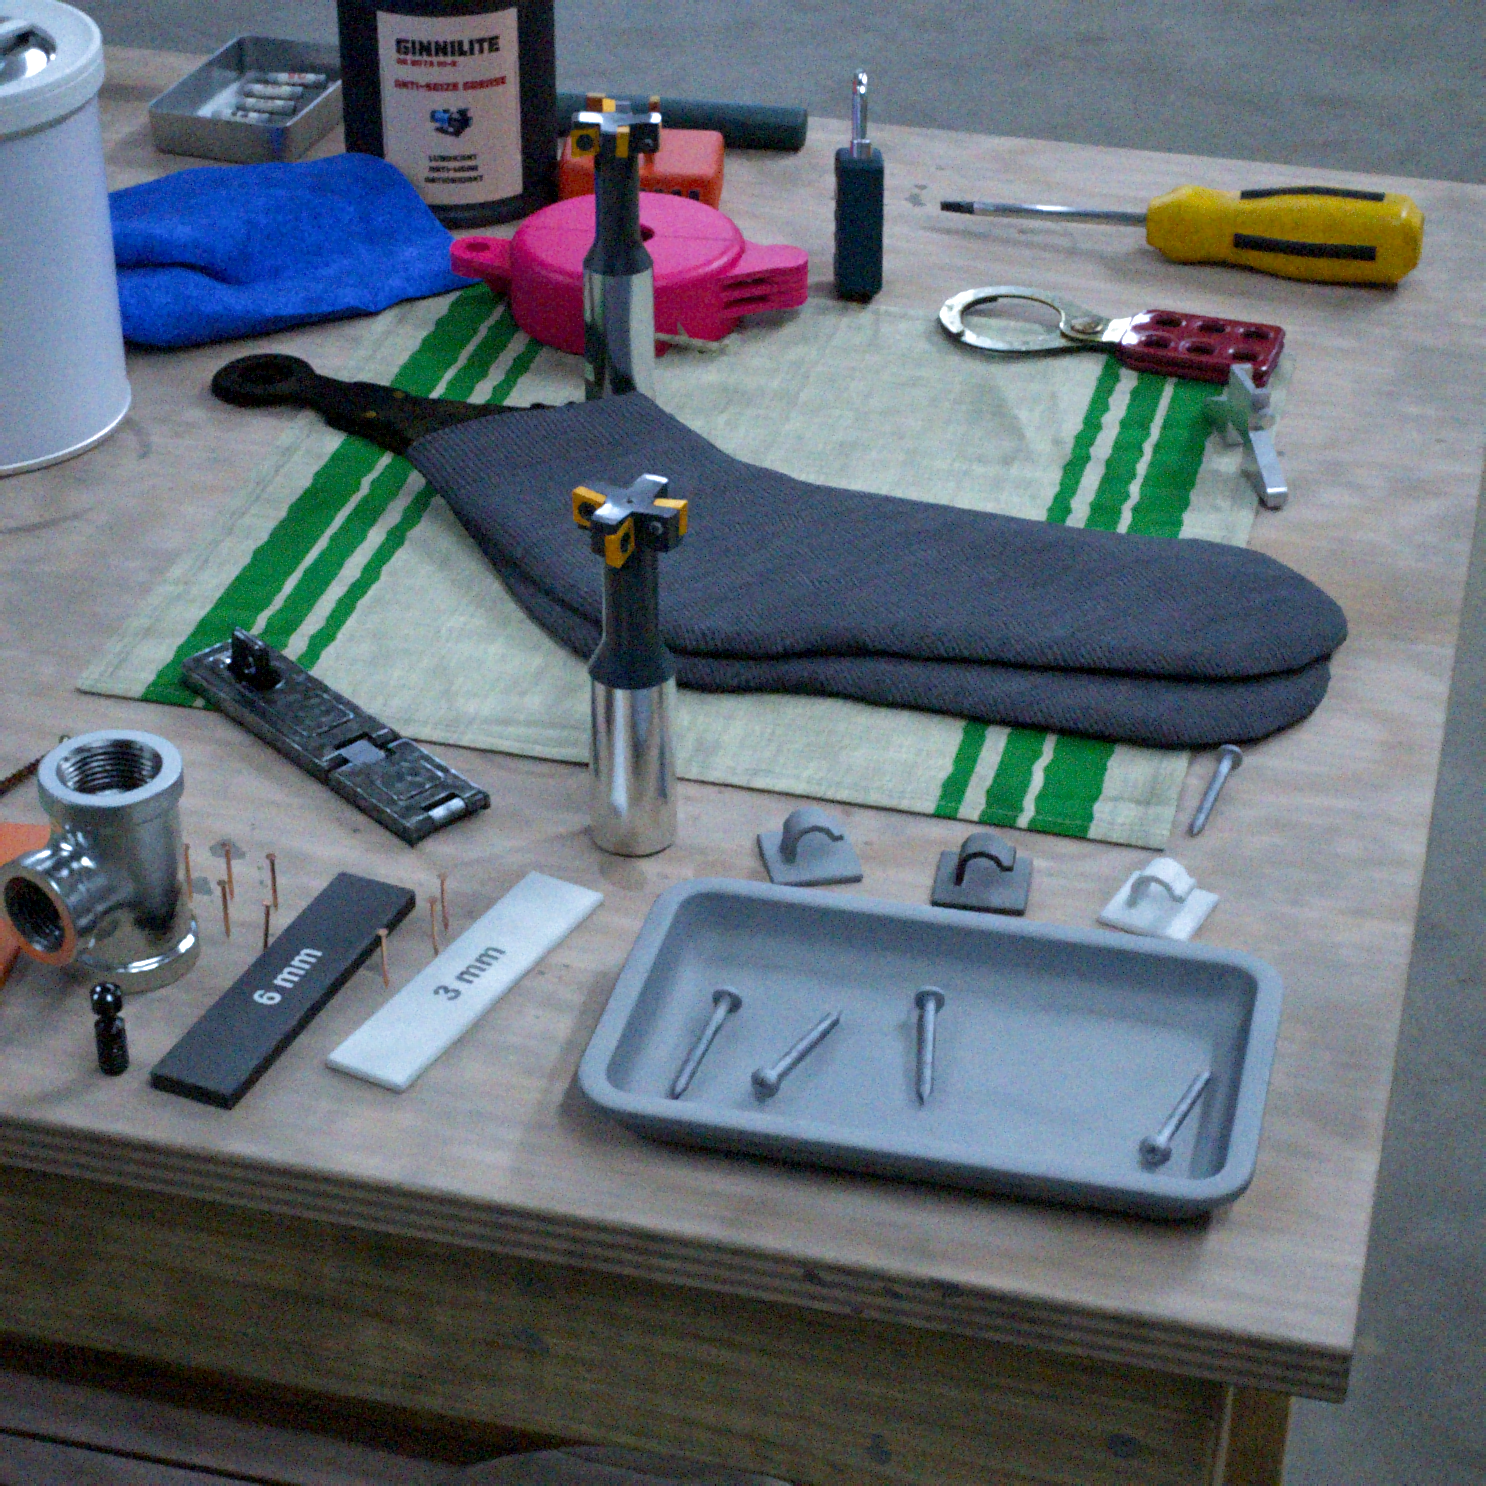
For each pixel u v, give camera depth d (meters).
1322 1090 0.857
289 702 0.997
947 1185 0.820
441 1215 0.824
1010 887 0.929
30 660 1.036
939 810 0.964
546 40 1.309
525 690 1.019
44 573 1.083
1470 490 1.138
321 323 1.246
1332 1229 0.810
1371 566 1.092
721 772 0.980
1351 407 1.192
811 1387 0.838
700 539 1.067
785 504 1.088
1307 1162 0.832
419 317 1.248
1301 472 1.149
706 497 1.092
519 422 1.128
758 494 1.094
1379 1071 0.863
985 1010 0.880
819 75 3.678
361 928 0.904
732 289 1.224
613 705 0.918
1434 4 3.886
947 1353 0.821
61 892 0.856
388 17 1.279
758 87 3.646
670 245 1.228
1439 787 2.454
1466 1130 2.113
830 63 3.710
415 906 0.923
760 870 0.940
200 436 1.166
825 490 1.098
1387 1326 1.957
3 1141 0.850
